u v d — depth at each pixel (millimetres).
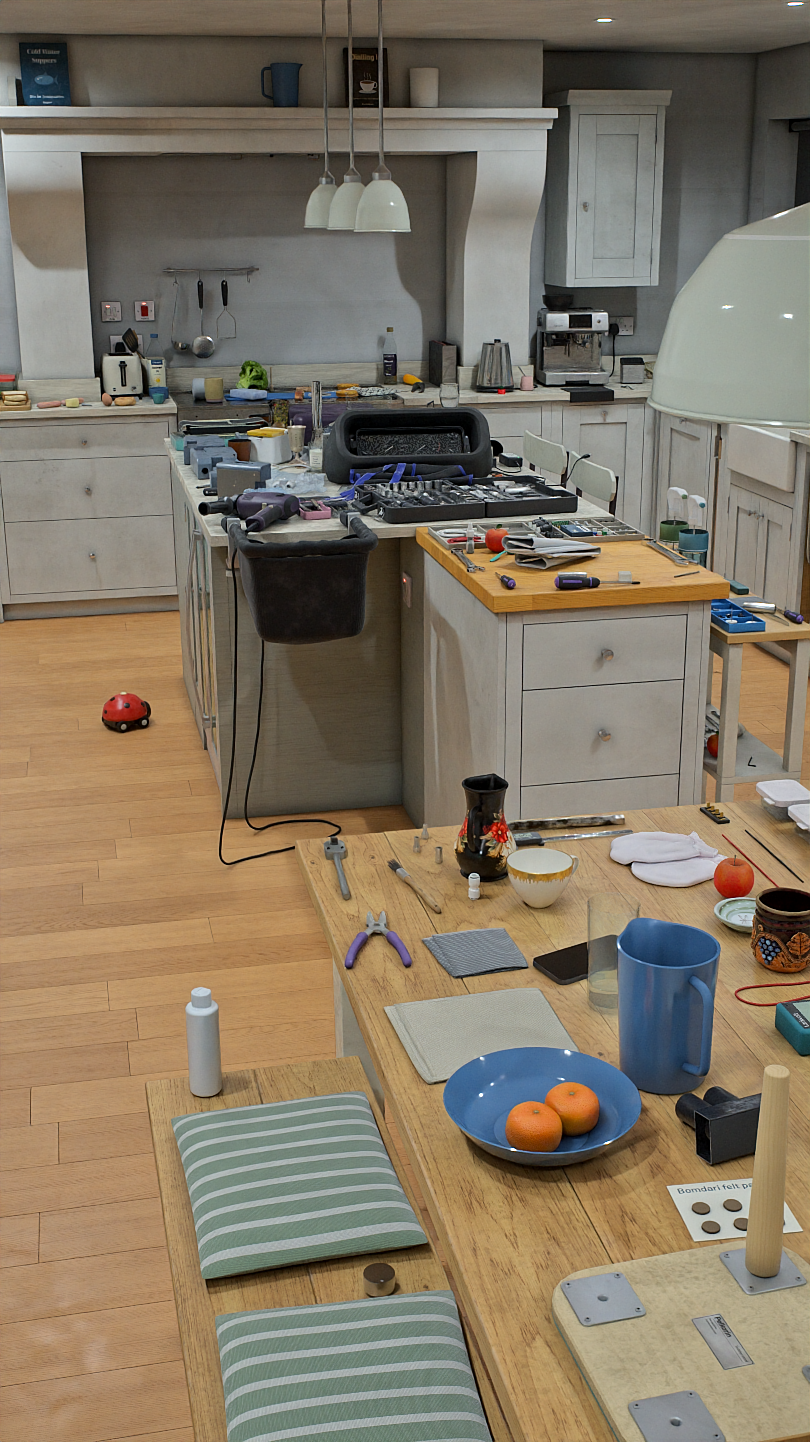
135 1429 2367
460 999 2062
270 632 3941
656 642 3647
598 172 7138
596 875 2451
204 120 6484
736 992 2079
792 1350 1411
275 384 7444
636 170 7170
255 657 4575
